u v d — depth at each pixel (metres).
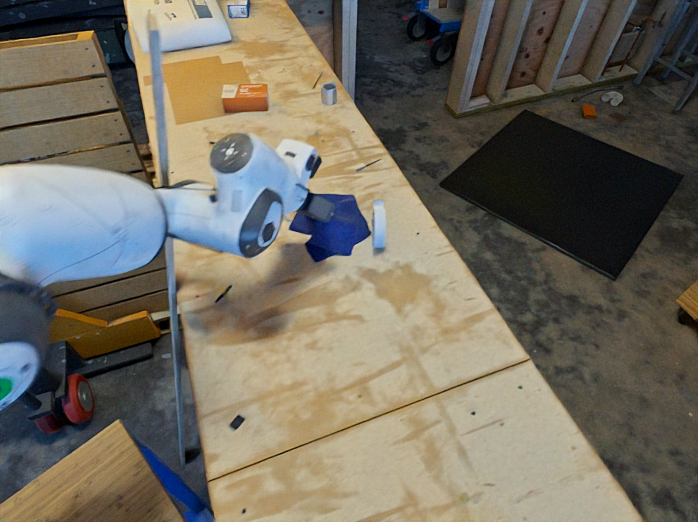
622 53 3.241
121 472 0.832
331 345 0.863
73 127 1.371
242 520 0.679
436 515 0.687
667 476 1.624
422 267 0.986
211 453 0.737
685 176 2.649
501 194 2.502
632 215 2.414
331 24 2.366
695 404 1.791
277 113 1.342
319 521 0.679
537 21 2.822
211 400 0.792
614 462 1.648
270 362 0.839
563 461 0.739
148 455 0.988
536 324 2.005
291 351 0.854
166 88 1.415
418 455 0.740
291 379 0.819
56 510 0.794
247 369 0.829
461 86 2.819
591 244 2.280
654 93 3.203
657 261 2.244
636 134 2.900
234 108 1.329
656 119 3.006
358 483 0.712
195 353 0.848
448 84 3.249
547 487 0.714
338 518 0.682
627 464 1.645
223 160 0.641
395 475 0.721
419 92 3.178
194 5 1.610
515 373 0.833
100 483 0.820
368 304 0.923
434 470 0.727
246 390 0.804
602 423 1.736
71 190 0.402
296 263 0.987
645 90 3.228
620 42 3.155
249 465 0.729
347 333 0.880
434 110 3.042
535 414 0.786
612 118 3.009
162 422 1.709
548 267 2.209
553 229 2.341
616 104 3.091
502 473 0.726
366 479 0.716
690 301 1.907
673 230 2.377
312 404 0.790
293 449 0.750
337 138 1.272
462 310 0.918
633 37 3.165
